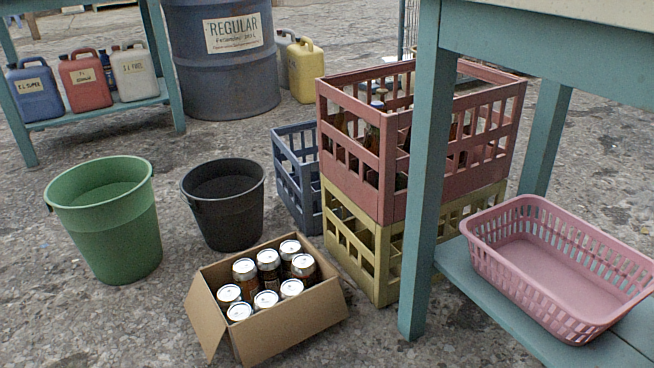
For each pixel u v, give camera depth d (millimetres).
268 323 931
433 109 691
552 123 874
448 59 658
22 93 1800
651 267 709
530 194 908
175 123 2096
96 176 1240
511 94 953
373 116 838
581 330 645
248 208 1228
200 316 987
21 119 1782
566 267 844
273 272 1095
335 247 1221
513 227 914
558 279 816
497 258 742
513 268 715
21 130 1776
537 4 435
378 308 1076
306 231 1333
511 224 910
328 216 1203
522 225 977
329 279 1006
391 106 1178
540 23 474
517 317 747
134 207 1096
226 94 2149
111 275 1165
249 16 2023
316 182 1445
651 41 376
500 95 935
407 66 1143
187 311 1042
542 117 890
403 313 976
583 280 810
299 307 965
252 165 1359
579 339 693
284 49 2479
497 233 894
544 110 880
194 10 1934
